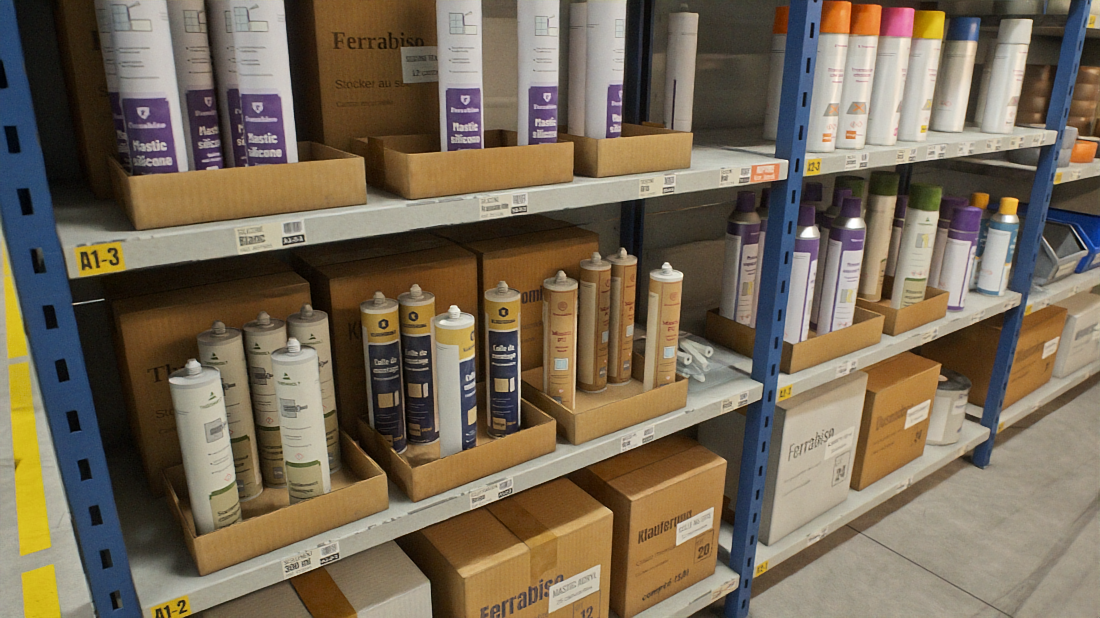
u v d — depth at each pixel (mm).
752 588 1557
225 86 794
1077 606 1502
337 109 934
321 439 854
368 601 985
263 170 724
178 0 738
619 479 1273
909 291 1592
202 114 780
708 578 1407
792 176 1170
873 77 1335
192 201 694
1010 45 1552
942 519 1790
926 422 1798
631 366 1271
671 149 1030
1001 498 1875
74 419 1020
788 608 1501
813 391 1469
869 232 1713
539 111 895
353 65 930
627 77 1419
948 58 1581
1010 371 1938
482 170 859
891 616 1479
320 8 887
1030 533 1737
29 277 613
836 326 1446
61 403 654
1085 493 1897
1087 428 2230
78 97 770
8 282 3441
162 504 922
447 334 917
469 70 824
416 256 1093
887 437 1696
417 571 1043
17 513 1752
